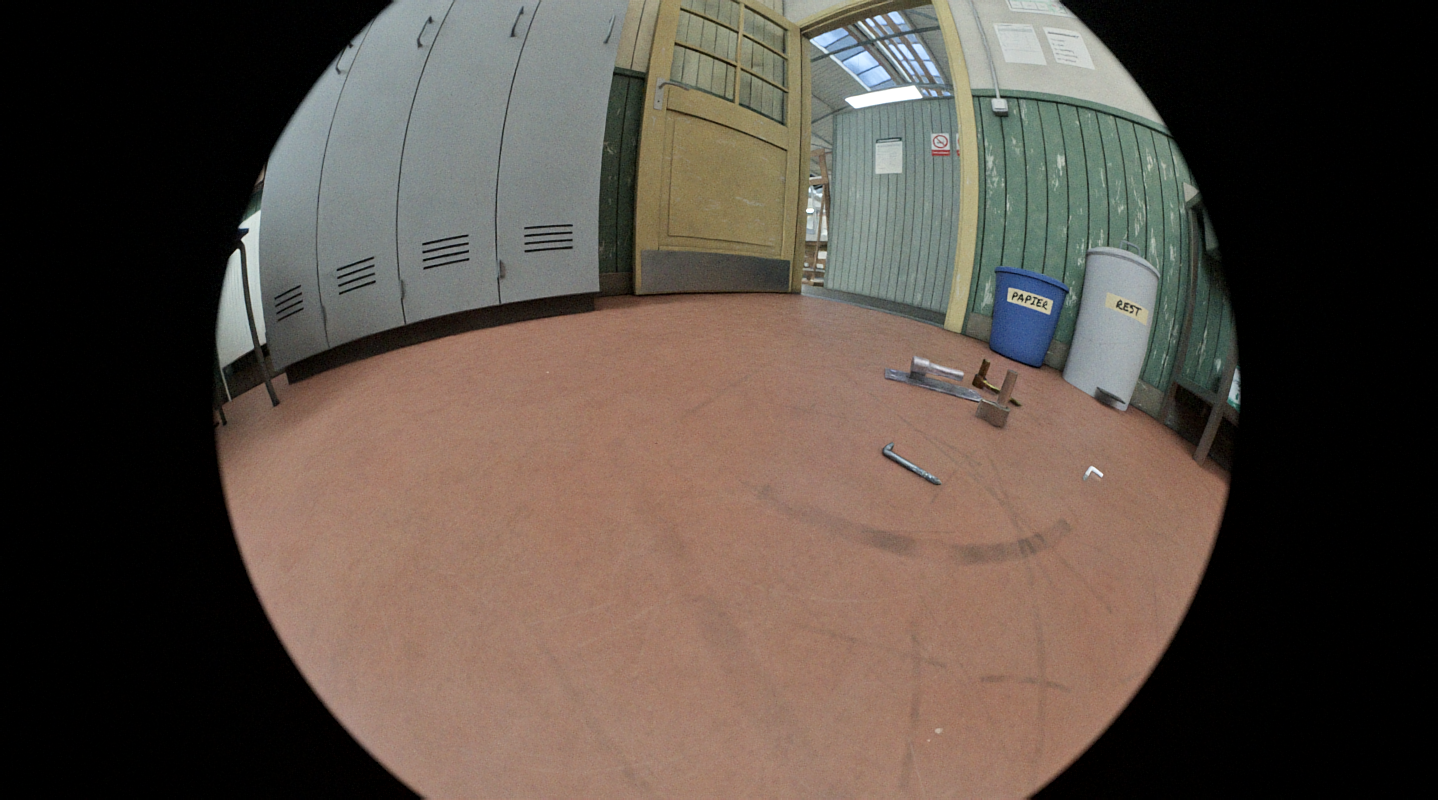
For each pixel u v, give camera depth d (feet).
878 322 3.096
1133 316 0.823
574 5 0.890
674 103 2.928
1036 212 1.884
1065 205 1.492
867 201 7.804
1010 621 0.233
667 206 3.684
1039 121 1.188
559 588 0.341
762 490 0.600
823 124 18.929
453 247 1.595
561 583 0.350
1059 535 0.349
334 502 0.258
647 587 0.373
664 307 2.986
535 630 0.265
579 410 0.871
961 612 0.286
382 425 0.604
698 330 1.988
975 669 0.187
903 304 7.539
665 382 1.117
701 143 3.487
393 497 0.376
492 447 0.637
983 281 2.846
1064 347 2.040
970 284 3.016
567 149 1.830
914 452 0.730
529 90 1.306
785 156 4.432
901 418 0.923
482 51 0.760
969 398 1.099
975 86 1.614
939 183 5.712
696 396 1.016
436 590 0.251
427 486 0.448
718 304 3.350
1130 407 1.160
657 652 0.277
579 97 1.611
